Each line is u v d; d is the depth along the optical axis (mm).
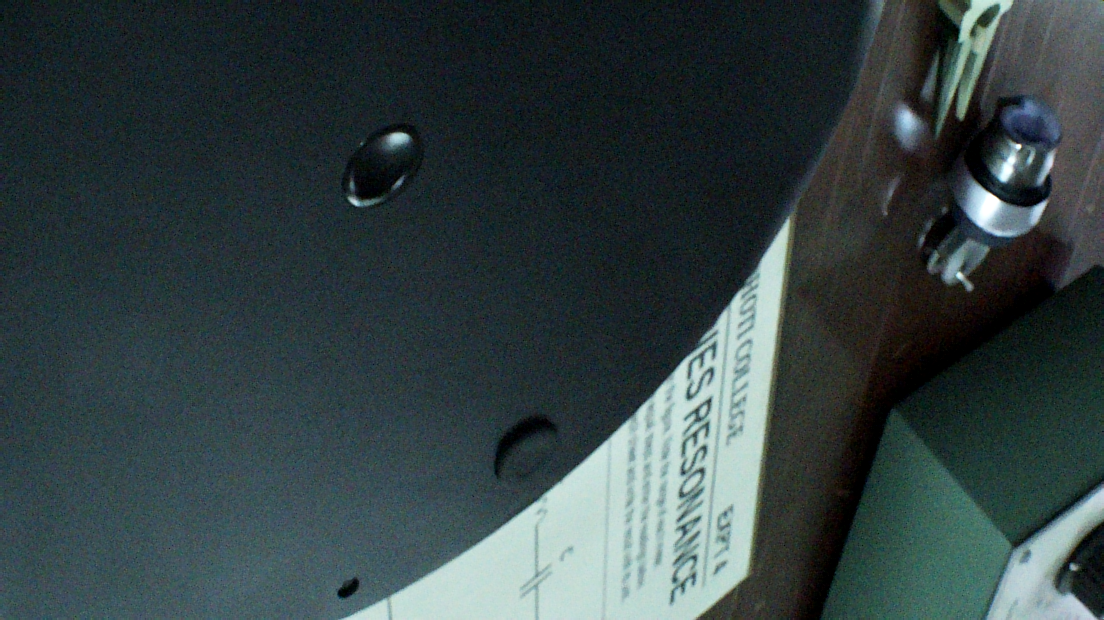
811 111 556
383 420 540
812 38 540
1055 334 865
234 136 461
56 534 503
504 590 728
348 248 498
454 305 528
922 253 792
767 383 765
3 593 505
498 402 559
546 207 525
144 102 443
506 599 733
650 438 732
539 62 495
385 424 541
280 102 462
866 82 691
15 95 426
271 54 453
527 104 501
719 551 823
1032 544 815
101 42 429
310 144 473
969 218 757
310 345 510
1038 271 871
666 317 575
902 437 838
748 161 555
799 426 811
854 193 730
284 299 497
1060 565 853
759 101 543
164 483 512
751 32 527
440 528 577
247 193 472
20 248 448
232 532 535
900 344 827
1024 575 831
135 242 464
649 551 783
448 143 495
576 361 566
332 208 488
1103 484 831
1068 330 867
